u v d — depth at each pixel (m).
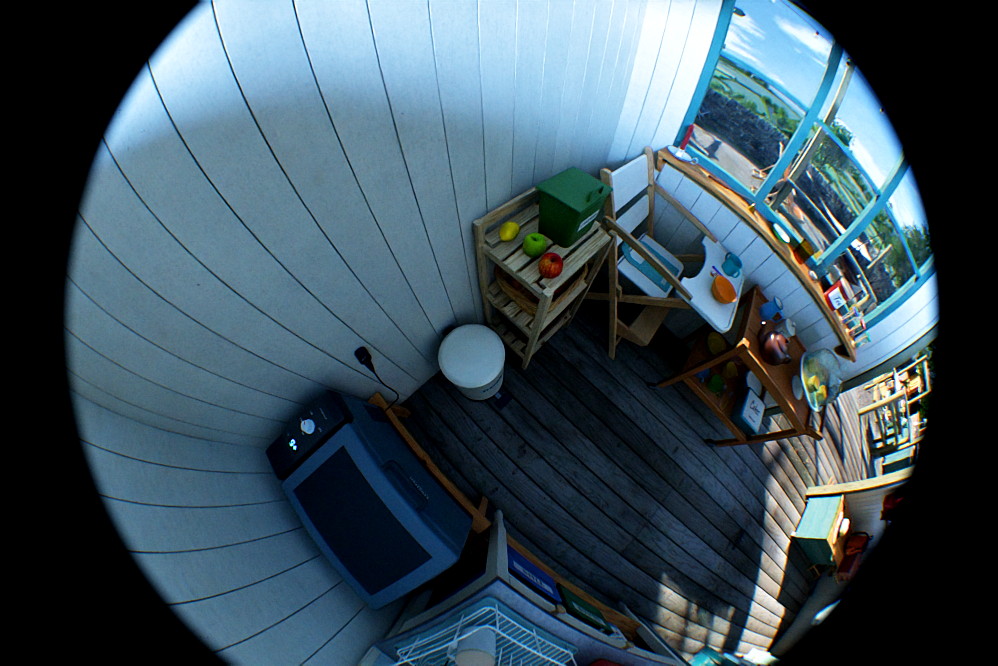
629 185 0.850
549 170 0.837
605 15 0.360
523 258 0.770
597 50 0.480
